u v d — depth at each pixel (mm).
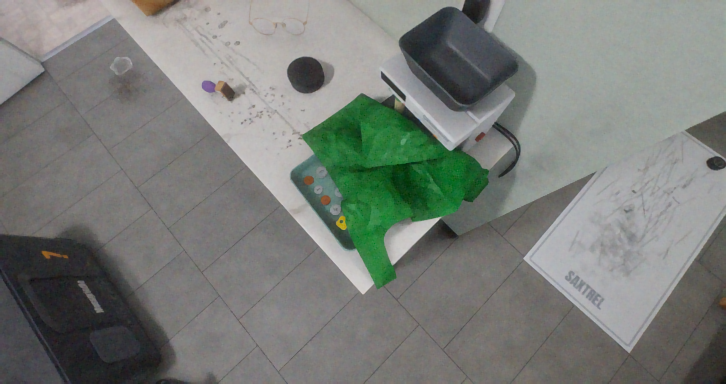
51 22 1784
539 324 1318
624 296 1345
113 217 1454
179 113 1612
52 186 1499
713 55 282
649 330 1310
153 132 1581
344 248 496
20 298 976
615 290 1352
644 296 1345
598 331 1309
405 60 451
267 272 1381
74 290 1144
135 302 1346
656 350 1288
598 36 344
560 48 388
